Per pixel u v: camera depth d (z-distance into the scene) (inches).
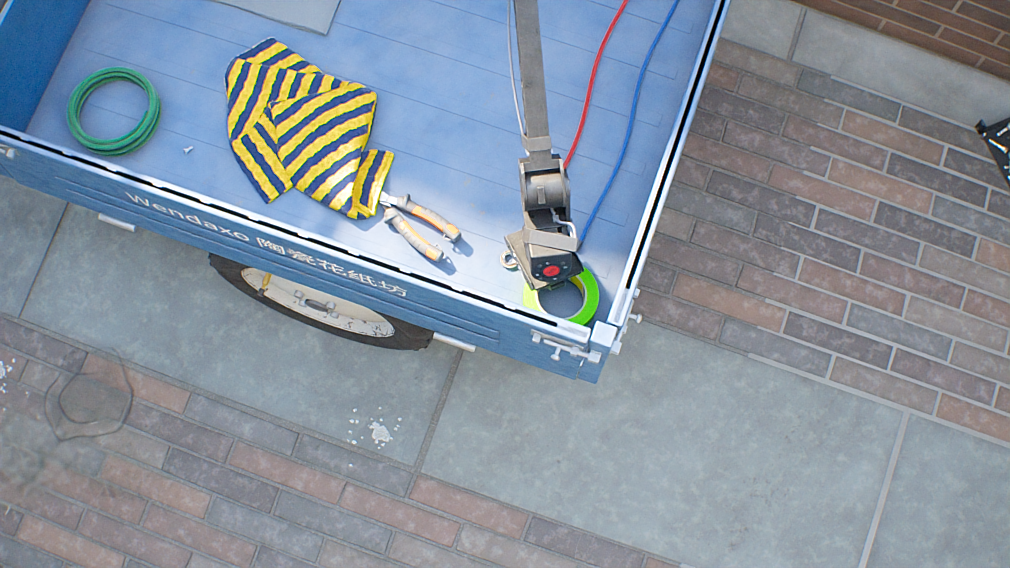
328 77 87.99
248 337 105.35
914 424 104.37
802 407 104.61
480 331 81.05
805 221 108.76
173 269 106.74
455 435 103.58
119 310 105.74
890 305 106.97
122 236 107.43
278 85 88.18
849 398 104.87
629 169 87.75
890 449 103.80
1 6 84.14
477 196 87.11
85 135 85.97
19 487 101.70
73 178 80.53
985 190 109.86
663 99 89.20
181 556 100.56
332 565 100.71
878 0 108.87
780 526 102.06
